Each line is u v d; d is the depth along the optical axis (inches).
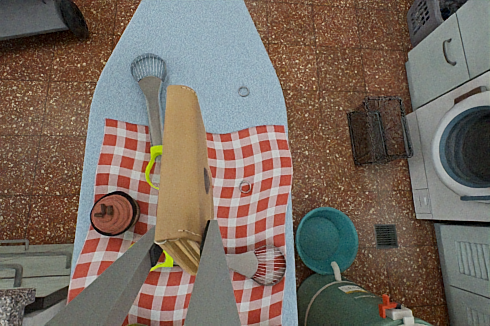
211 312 3.42
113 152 15.65
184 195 5.35
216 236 5.37
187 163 5.83
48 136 47.75
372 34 61.09
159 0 18.25
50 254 21.84
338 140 54.37
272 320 14.73
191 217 5.28
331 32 59.86
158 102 16.06
